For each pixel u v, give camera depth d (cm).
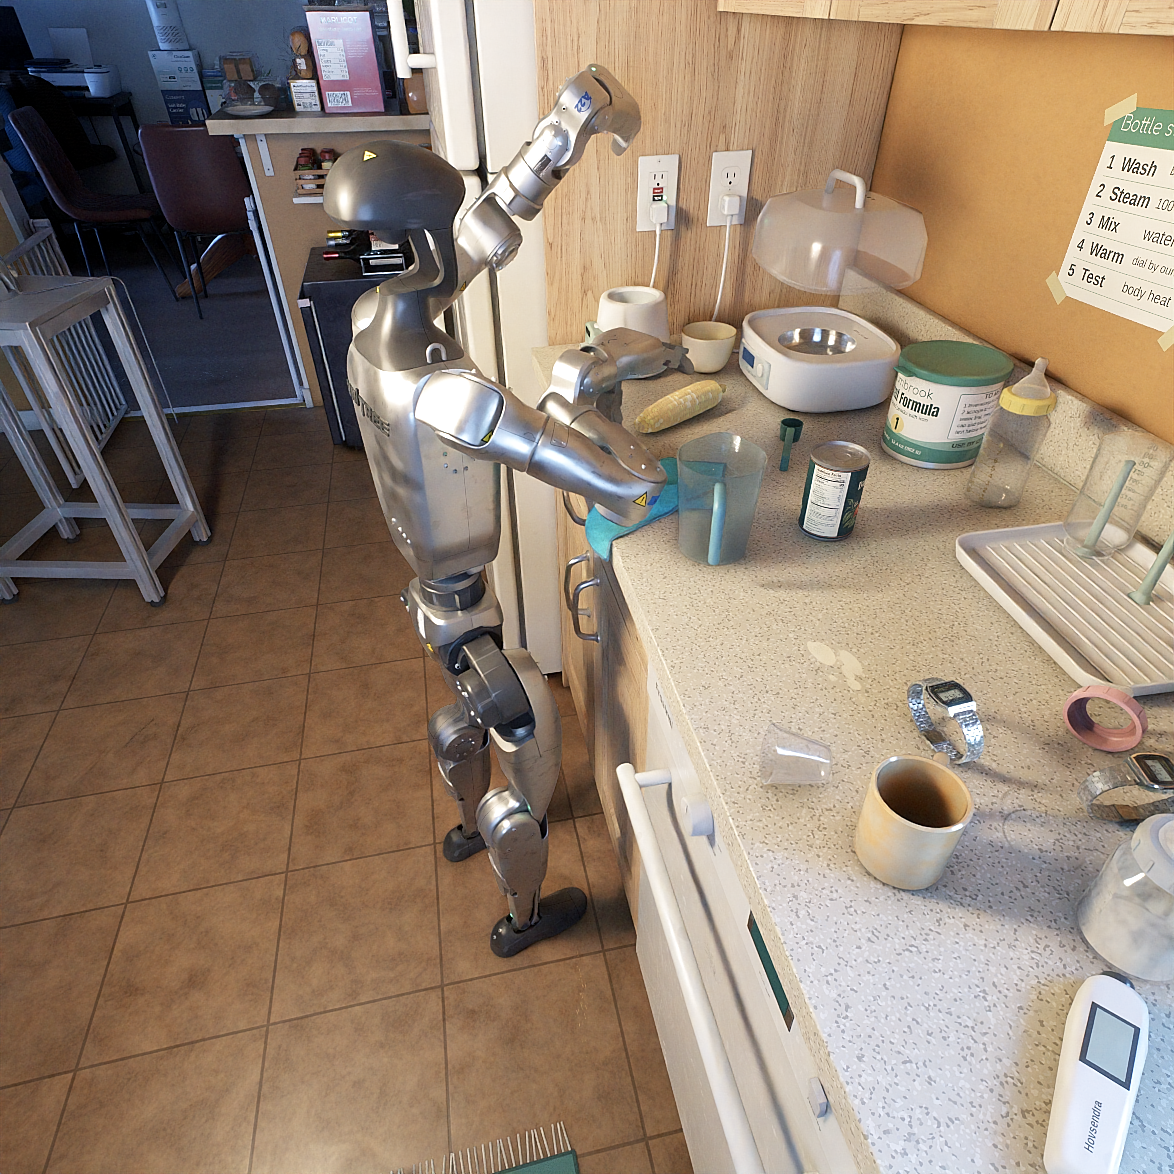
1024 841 60.7
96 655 216.3
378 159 74.6
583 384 89.1
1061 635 78.6
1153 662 75.5
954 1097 47.1
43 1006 142.5
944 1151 45.1
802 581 87.4
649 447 113.7
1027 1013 50.8
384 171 74.5
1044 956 53.7
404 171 75.1
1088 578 85.7
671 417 116.1
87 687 206.4
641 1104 127.9
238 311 447.3
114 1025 139.5
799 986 52.3
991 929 55.2
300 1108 128.5
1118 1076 45.8
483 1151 123.1
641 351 93.1
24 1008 142.3
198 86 522.9
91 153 498.3
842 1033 49.9
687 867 89.3
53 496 249.8
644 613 83.3
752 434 116.4
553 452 79.7
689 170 133.4
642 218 136.0
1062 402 102.4
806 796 64.2
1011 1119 46.3
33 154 407.4
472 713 111.1
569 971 144.8
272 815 173.3
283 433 324.0
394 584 240.3
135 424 331.6
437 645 107.9
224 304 457.2
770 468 108.1
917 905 56.6
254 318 437.8
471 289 140.0
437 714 143.5
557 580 184.2
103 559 252.9
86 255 438.8
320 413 339.1
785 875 58.5
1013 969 53.0
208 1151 124.4
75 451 201.1
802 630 80.7
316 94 265.8
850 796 64.1
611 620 121.6
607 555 95.4
